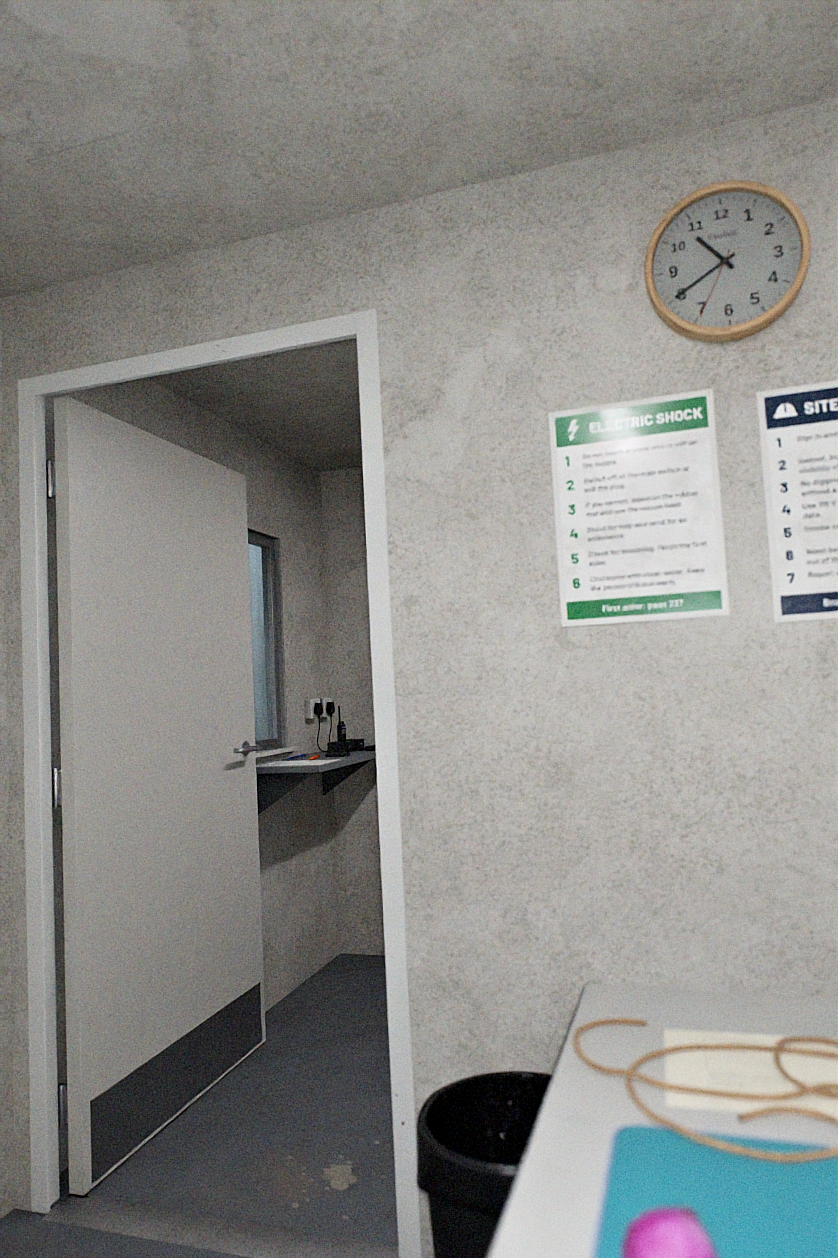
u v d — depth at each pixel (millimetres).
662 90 1556
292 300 1942
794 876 1551
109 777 2274
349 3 1324
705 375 1647
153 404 2828
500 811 1728
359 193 1830
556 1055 1668
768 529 1591
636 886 1637
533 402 1751
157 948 2419
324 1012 3217
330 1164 2175
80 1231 1949
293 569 3748
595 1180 801
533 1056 1682
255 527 3442
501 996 1708
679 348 1665
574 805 1682
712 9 1372
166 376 2803
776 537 1586
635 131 1668
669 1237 626
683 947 1605
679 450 1649
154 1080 2363
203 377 2828
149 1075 2344
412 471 1827
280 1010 3260
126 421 2683
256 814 3005
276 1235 1891
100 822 2228
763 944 1561
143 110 1540
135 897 2342
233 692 2914
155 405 2839
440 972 1750
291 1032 3041
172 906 2500
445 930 1752
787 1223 718
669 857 1621
